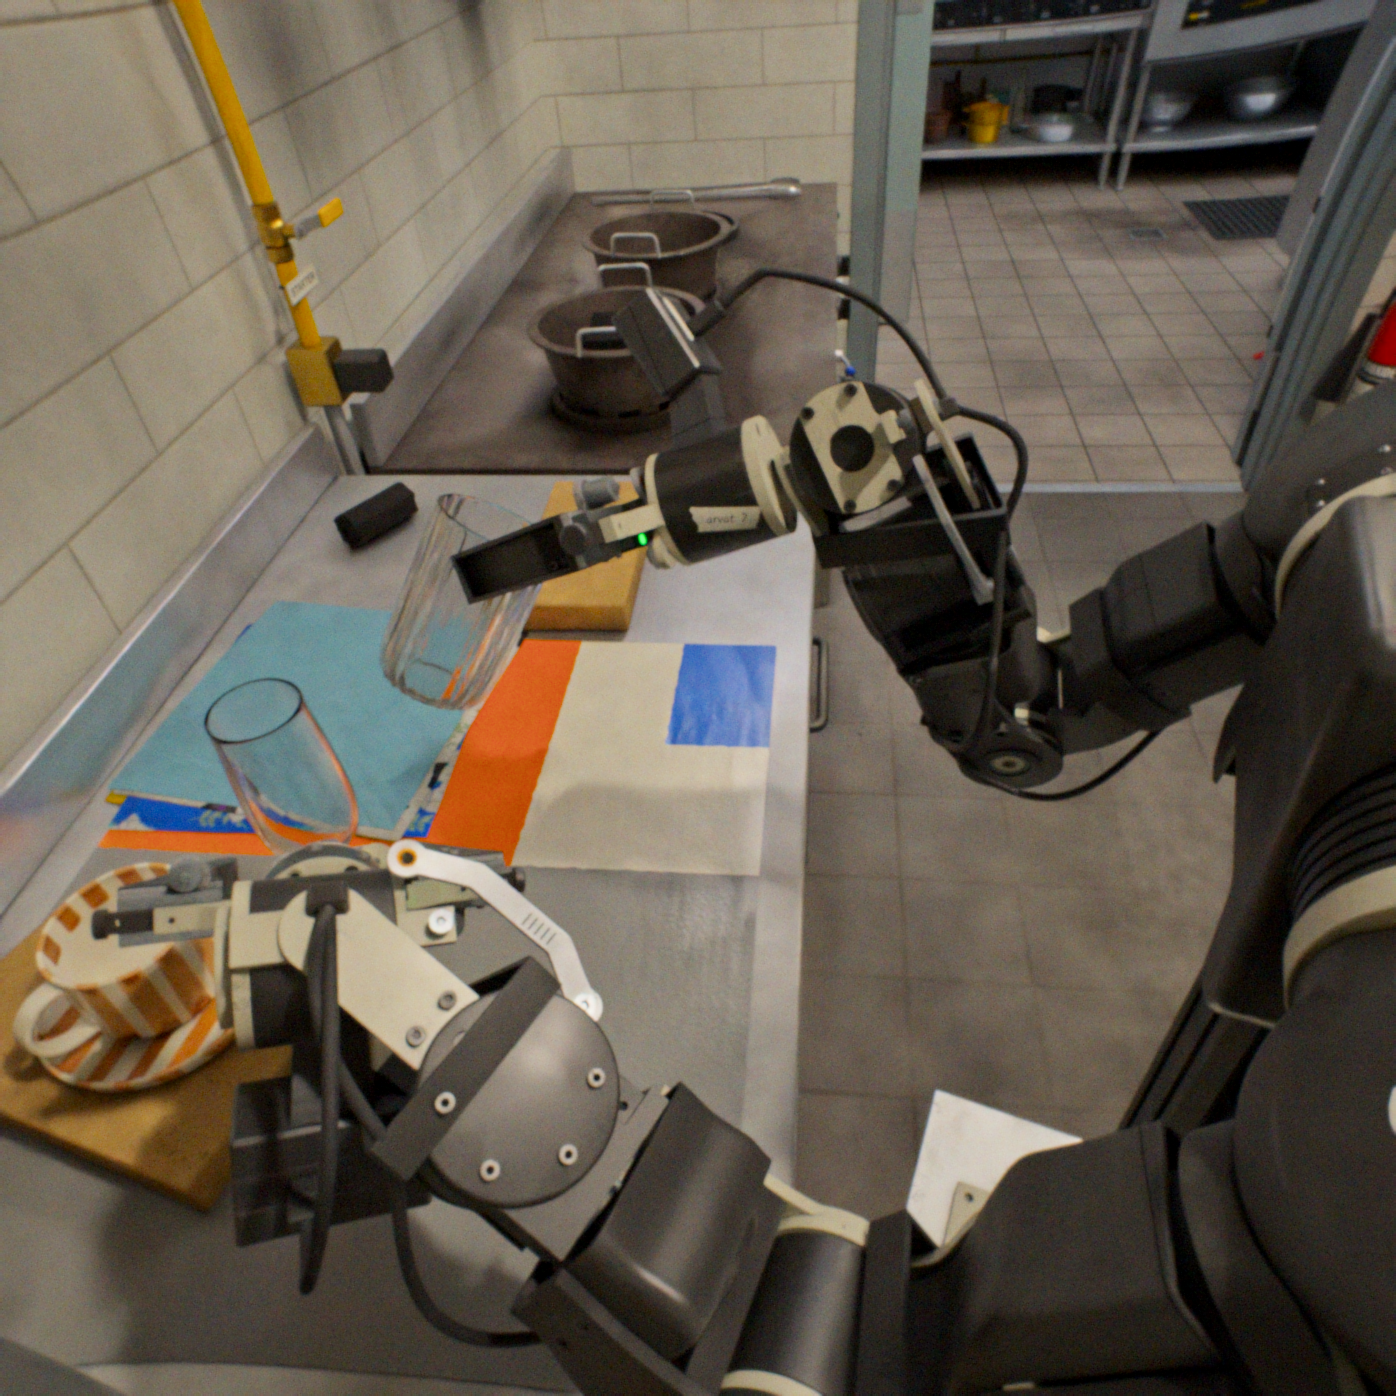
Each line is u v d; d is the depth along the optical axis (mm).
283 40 1104
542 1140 293
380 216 1350
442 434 1306
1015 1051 1465
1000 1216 278
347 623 940
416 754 797
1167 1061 494
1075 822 1784
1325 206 2248
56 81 806
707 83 2033
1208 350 3240
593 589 911
